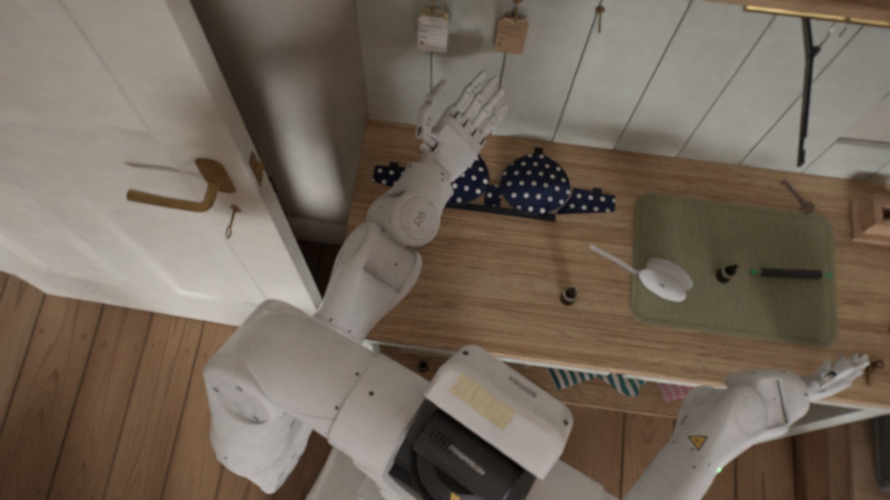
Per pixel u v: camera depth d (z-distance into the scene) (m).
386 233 1.040
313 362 0.706
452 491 0.678
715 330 1.324
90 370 2.050
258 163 1.091
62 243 1.608
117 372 2.049
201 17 1.245
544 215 1.394
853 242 1.387
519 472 0.643
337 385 0.698
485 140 1.134
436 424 0.655
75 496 1.940
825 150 1.350
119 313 2.104
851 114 1.232
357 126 1.526
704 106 1.266
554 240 1.381
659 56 1.155
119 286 1.879
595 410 2.033
